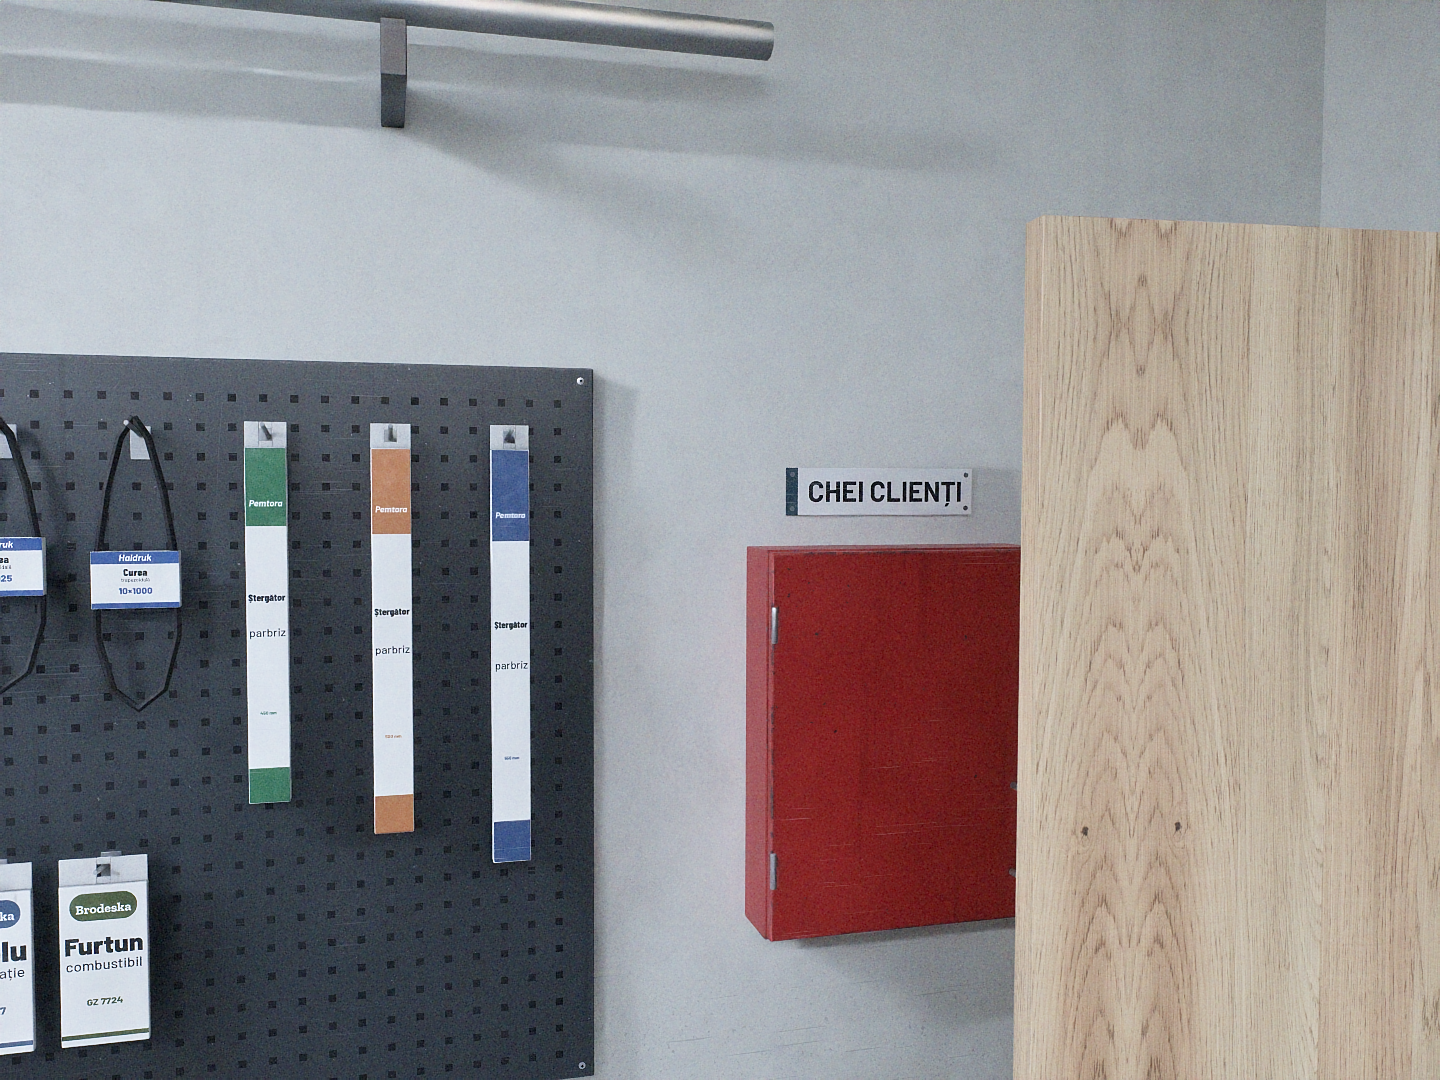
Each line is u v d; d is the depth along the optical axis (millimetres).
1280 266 1194
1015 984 1219
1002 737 1774
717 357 1759
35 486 1507
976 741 1763
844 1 1784
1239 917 1220
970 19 1837
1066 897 1186
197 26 1559
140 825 1558
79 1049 1551
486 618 1660
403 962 1653
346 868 1627
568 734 1697
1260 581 1206
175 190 1561
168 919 1572
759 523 1787
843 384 1811
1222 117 1959
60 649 1524
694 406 1753
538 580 1676
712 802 1788
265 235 1592
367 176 1621
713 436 1763
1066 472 1165
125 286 1551
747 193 1759
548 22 1526
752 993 1819
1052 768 1177
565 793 1700
